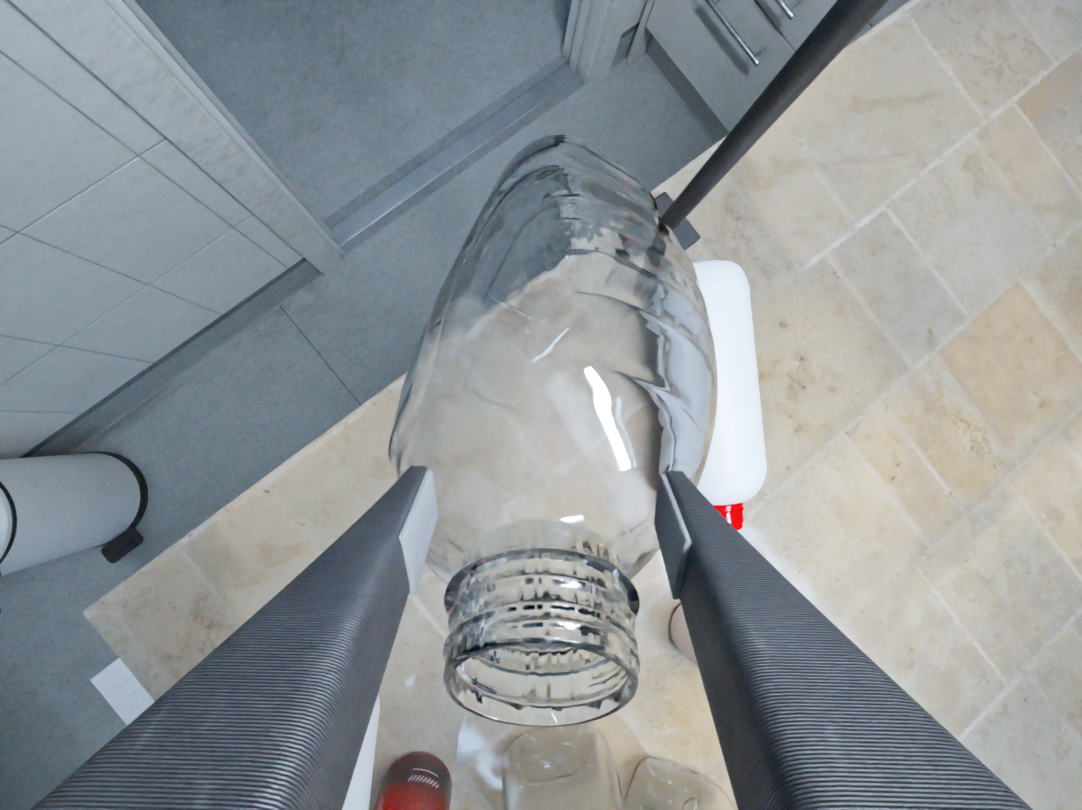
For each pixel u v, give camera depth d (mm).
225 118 728
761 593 65
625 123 1430
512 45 1406
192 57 1301
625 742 428
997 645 475
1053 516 491
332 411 1281
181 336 1112
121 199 718
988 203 507
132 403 1209
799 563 457
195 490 1230
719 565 70
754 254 473
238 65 1313
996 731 469
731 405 369
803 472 464
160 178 733
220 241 936
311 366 1283
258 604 401
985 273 501
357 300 1308
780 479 461
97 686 386
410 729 408
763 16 1022
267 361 1271
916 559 471
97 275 806
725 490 370
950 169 505
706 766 435
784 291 474
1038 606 483
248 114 1308
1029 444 494
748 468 368
